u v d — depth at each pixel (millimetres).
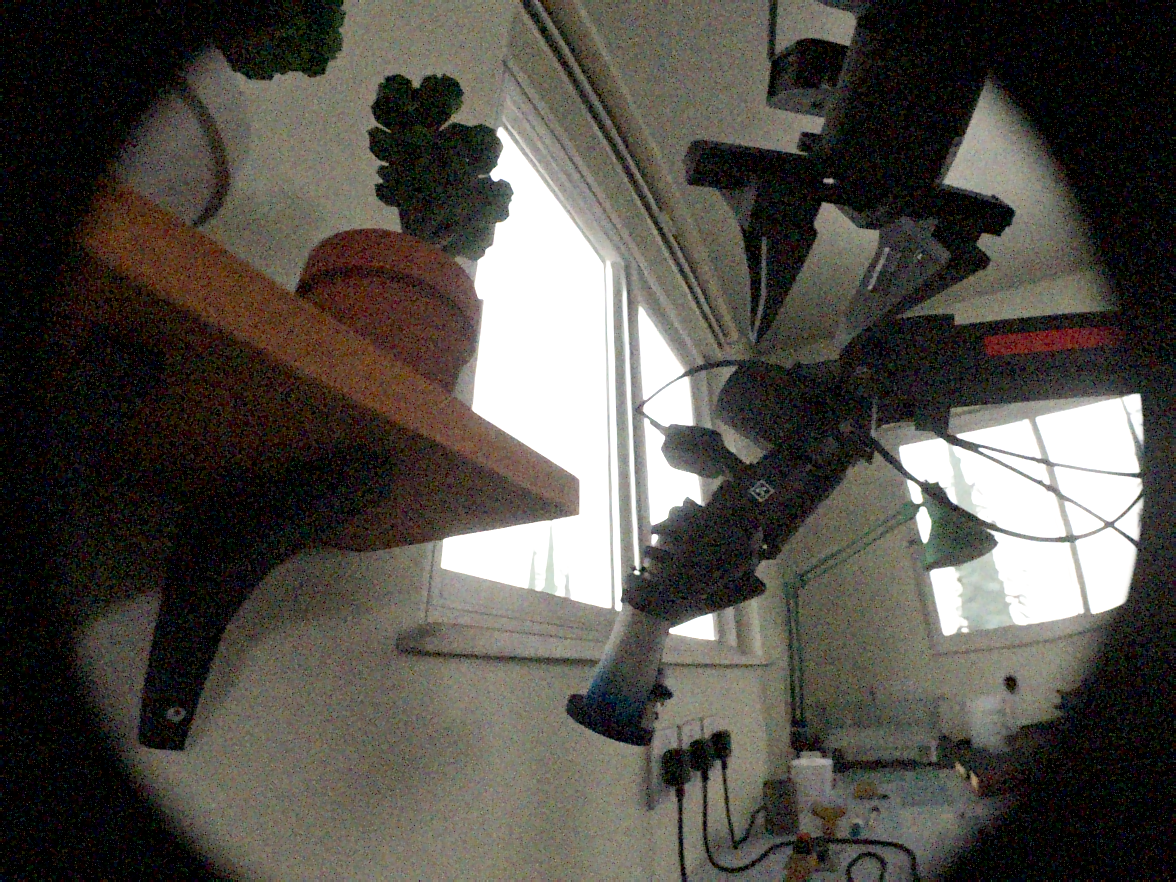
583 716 323
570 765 410
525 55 744
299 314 110
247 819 189
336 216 311
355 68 348
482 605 432
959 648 1532
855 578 1809
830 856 549
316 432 136
